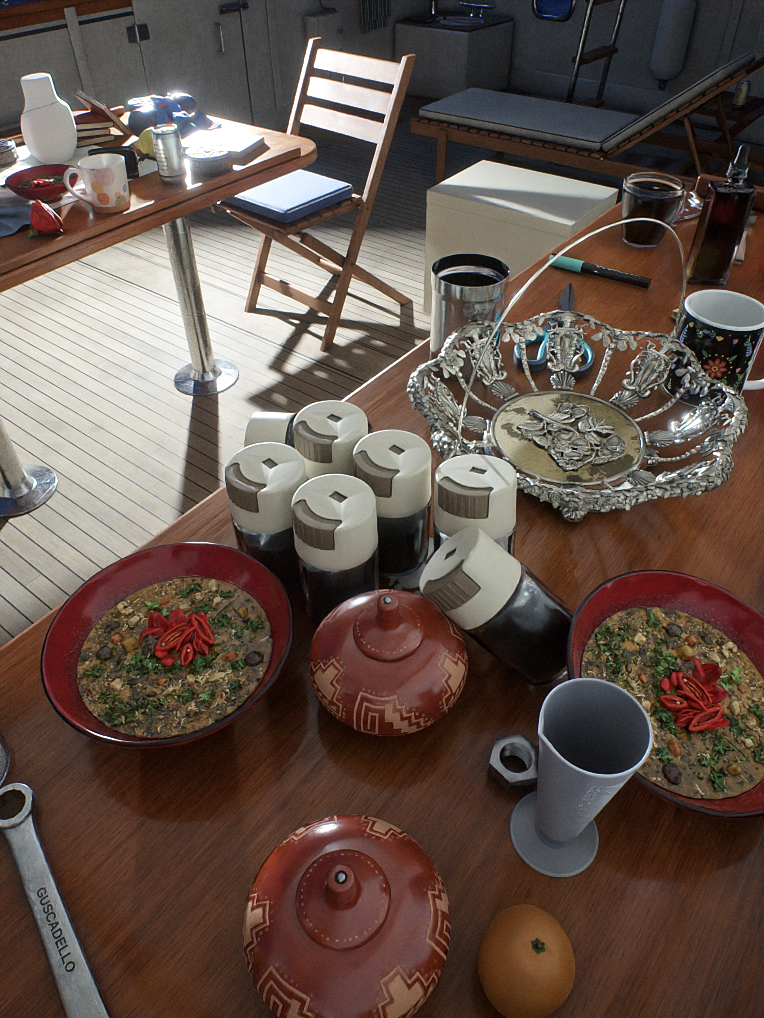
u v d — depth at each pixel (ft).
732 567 1.890
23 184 5.298
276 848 1.207
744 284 3.094
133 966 1.221
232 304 9.161
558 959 1.095
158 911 1.287
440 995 1.189
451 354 2.222
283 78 14.190
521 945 1.099
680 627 1.578
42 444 7.080
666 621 1.588
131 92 11.781
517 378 2.554
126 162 5.638
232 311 9.024
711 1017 1.157
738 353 2.255
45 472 6.720
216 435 7.160
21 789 1.417
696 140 11.072
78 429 7.254
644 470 2.105
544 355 2.591
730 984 1.192
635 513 2.044
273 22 13.384
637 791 1.447
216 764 1.498
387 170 12.877
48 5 10.109
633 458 2.068
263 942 1.081
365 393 2.491
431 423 1.965
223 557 1.723
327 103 15.407
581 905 1.290
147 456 6.926
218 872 1.338
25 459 6.910
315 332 8.620
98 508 6.393
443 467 1.651
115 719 1.457
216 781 1.470
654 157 13.426
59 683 1.478
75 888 1.315
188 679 1.515
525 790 1.452
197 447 7.022
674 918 1.271
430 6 16.177
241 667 1.551
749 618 1.562
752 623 1.559
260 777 1.476
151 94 12.084
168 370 8.044
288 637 1.522
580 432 2.159
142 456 6.927
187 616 1.653
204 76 12.750
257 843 1.378
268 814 1.419
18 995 1.186
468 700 1.606
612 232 3.503
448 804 1.432
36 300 9.330
